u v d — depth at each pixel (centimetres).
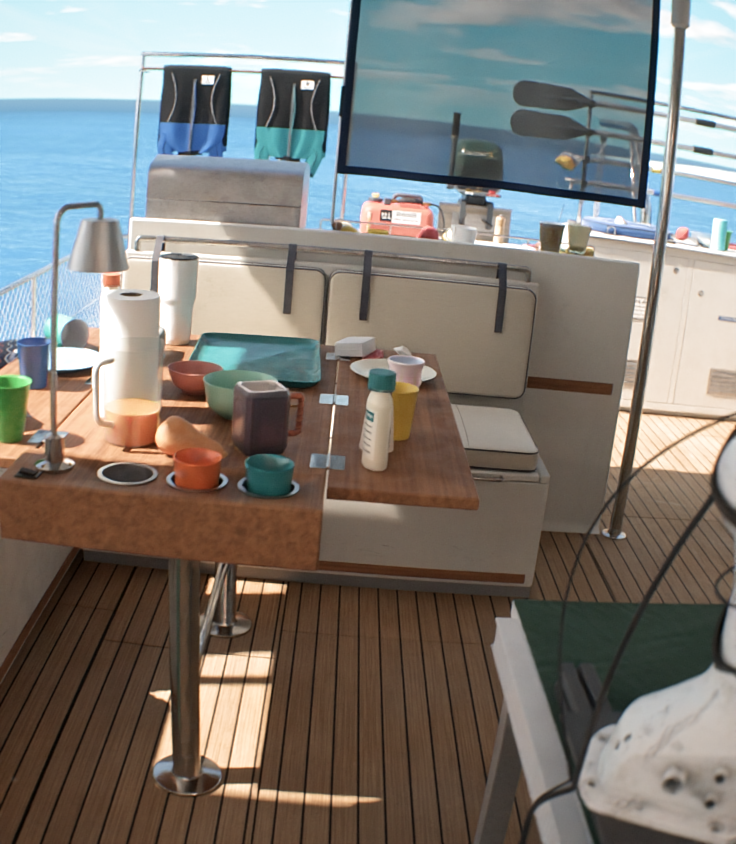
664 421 483.6
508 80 293.9
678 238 500.0
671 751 77.1
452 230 318.6
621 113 296.1
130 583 269.1
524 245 476.6
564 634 120.9
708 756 75.4
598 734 90.2
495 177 303.3
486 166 302.0
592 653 116.5
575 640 119.5
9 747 187.5
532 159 298.3
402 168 299.5
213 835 171.7
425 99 291.2
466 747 209.0
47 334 222.5
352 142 298.7
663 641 120.1
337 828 178.2
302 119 476.8
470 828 180.9
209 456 147.4
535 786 93.9
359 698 225.5
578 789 89.4
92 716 204.6
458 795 191.6
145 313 170.8
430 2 282.1
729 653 76.0
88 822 169.0
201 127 477.5
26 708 202.9
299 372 219.0
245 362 223.3
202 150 480.6
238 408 164.2
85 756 189.8
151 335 173.3
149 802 178.6
